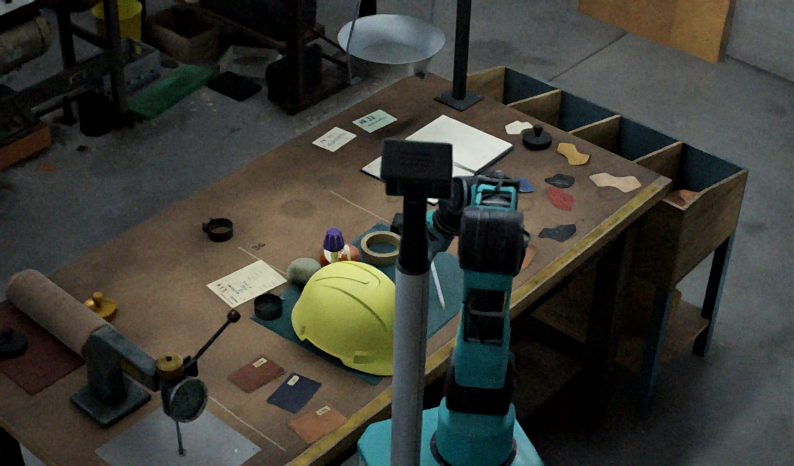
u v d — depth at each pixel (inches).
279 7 191.09
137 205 178.47
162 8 229.47
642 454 141.22
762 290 166.01
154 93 201.98
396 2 233.04
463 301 79.93
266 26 193.96
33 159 187.59
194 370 90.29
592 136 144.52
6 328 101.80
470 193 87.07
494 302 80.28
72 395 97.79
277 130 195.59
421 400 82.11
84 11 228.30
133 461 93.12
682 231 130.66
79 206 177.92
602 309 133.99
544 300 116.25
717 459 140.59
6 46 165.11
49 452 93.46
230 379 100.71
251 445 94.99
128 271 111.85
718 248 145.58
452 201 88.26
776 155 193.67
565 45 220.99
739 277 168.23
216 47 214.82
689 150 143.68
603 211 121.21
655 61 217.34
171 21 220.20
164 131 194.71
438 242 91.68
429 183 71.06
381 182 124.28
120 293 109.30
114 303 106.98
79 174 184.55
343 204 121.09
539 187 124.26
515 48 219.47
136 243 115.24
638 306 146.94
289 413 97.96
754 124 201.12
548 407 143.94
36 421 96.09
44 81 180.05
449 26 225.60
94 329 101.13
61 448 93.87
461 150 128.33
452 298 109.93
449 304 109.26
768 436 143.61
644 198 123.15
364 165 126.66
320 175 125.02
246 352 103.60
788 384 150.95
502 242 75.63
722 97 207.91
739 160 192.13
